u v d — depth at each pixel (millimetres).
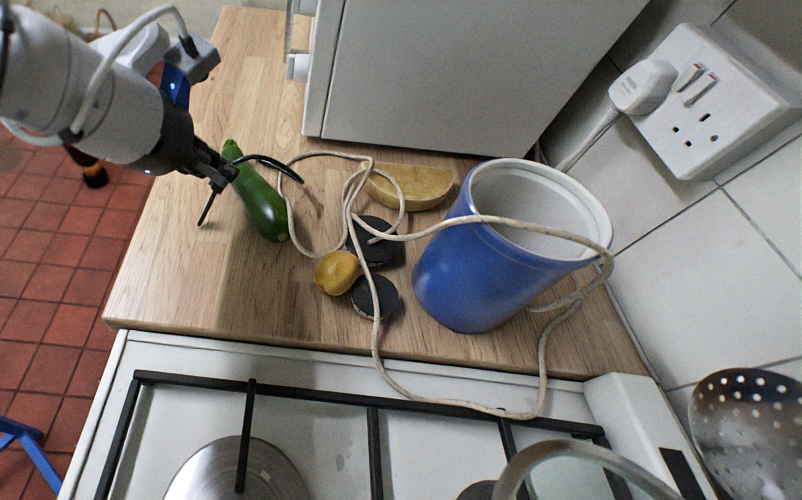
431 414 389
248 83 710
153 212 517
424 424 397
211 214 521
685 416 388
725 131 355
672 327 406
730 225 367
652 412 371
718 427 300
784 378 271
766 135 344
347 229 483
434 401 400
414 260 493
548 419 385
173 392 403
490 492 363
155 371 393
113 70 266
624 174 477
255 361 427
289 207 464
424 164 603
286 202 474
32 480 1081
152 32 298
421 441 388
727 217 370
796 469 256
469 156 620
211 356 428
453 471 374
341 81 523
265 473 357
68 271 1473
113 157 299
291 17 591
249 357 429
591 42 454
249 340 435
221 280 461
